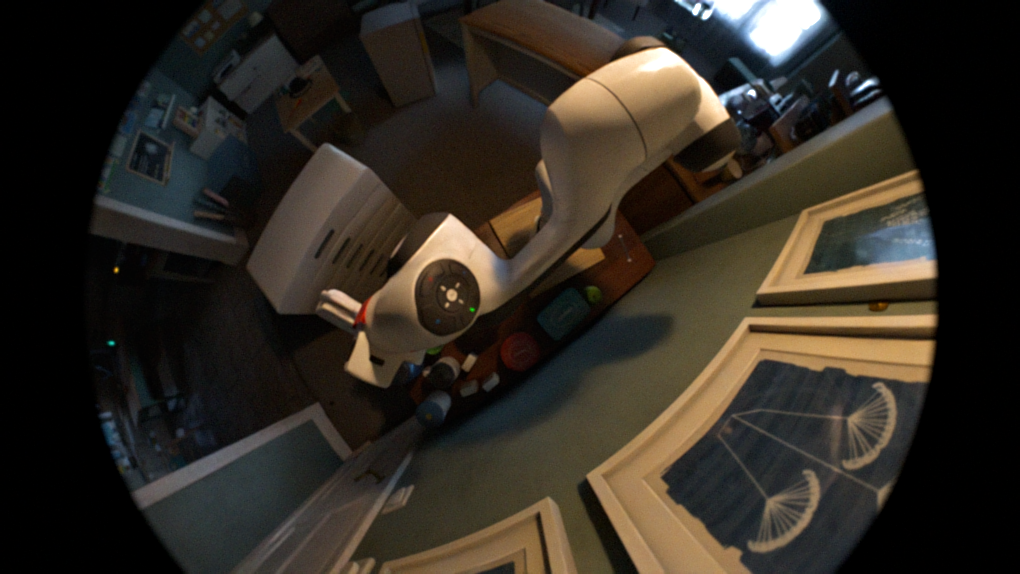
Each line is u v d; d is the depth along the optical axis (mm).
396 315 209
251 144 1771
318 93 1289
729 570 64
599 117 172
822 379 114
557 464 336
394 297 211
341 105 1485
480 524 286
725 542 85
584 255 885
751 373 203
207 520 329
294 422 1314
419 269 205
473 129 1835
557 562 151
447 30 1916
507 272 327
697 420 216
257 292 1694
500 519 278
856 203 157
